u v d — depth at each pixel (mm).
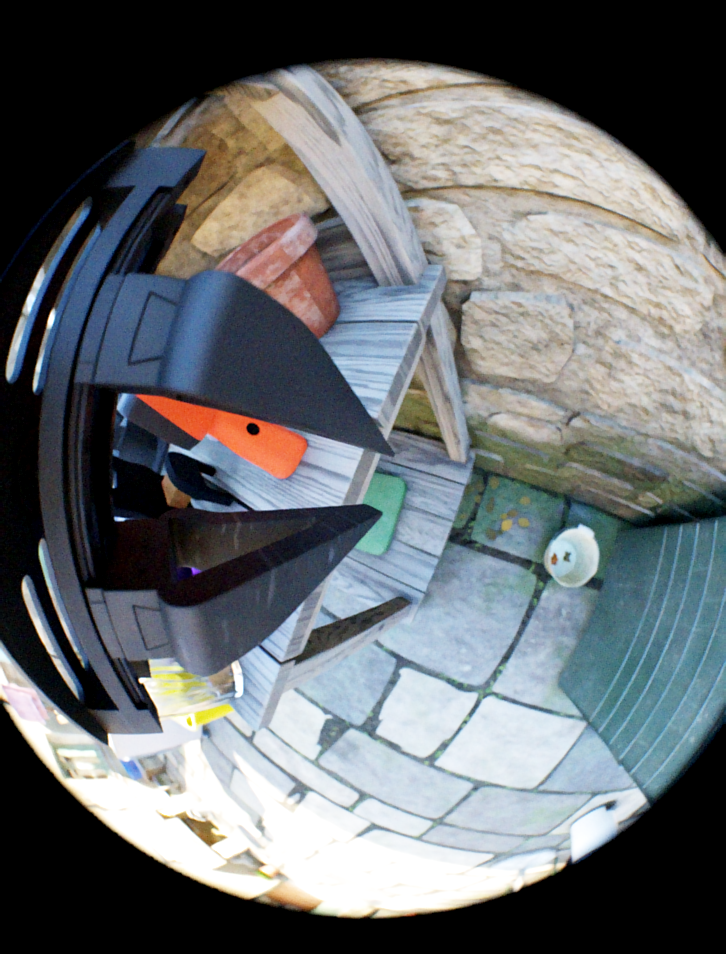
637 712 196
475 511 956
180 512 72
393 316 236
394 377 217
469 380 490
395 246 192
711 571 169
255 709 189
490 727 684
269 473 246
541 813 331
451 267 249
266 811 818
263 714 186
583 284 170
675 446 265
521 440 614
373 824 620
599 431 393
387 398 218
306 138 71
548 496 851
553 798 363
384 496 828
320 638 345
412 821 574
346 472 211
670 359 155
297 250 162
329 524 81
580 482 639
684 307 77
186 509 75
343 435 65
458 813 525
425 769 703
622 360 224
